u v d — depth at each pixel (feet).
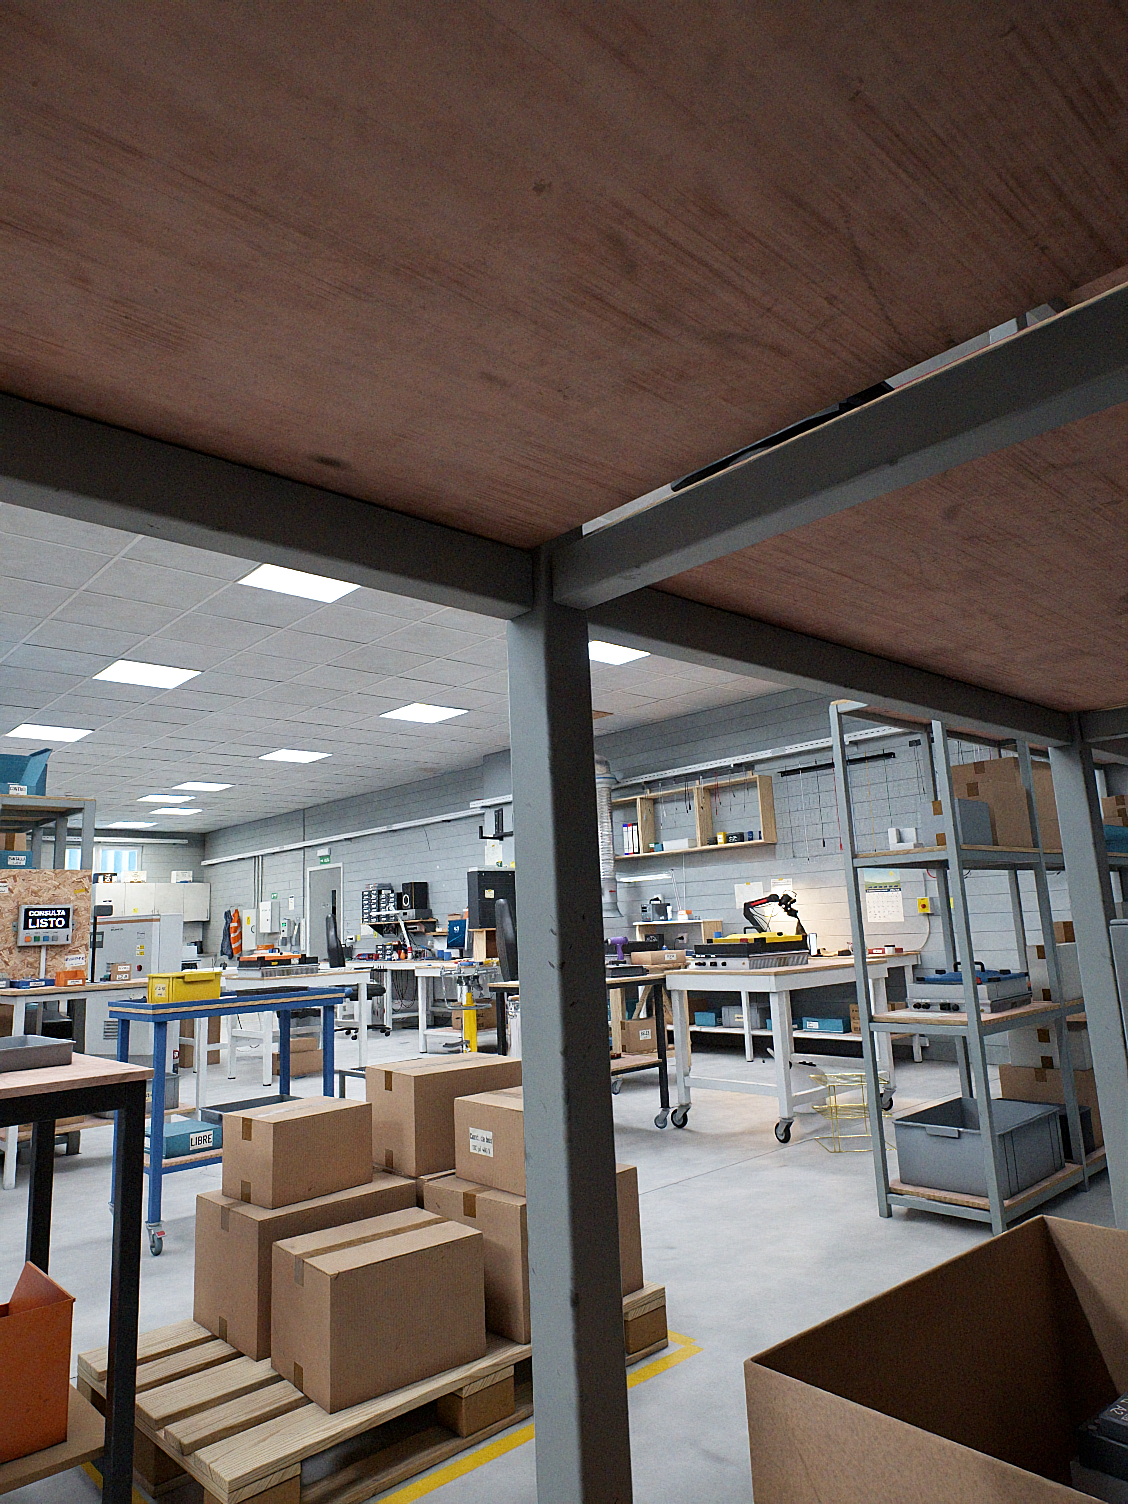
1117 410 1.362
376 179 0.885
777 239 0.987
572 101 0.811
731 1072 22.681
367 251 0.978
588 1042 1.631
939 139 0.868
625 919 30.957
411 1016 39.128
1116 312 1.077
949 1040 22.892
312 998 13.016
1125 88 0.823
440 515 1.605
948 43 0.773
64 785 37.691
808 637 2.376
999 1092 18.755
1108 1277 2.196
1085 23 0.760
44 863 50.026
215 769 35.678
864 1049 11.771
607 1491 1.501
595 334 1.132
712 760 28.963
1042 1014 12.027
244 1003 12.372
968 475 1.545
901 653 2.594
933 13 0.746
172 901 53.085
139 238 0.945
